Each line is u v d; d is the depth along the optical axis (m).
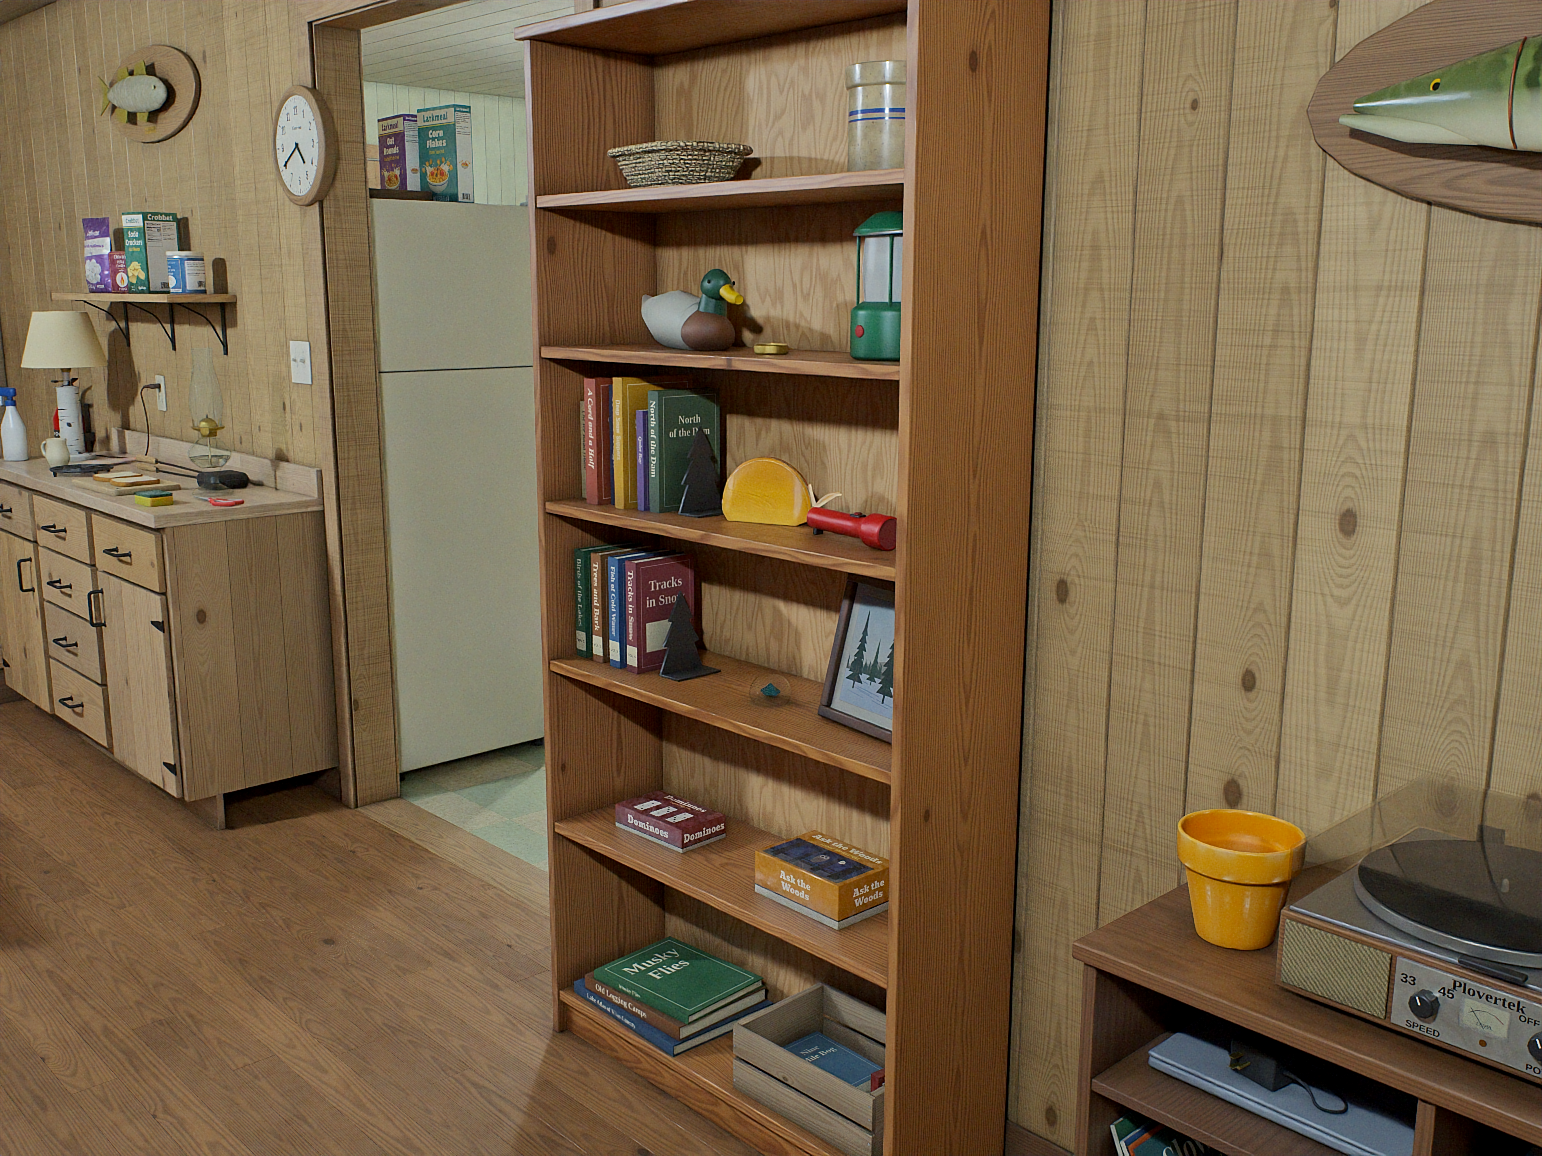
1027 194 2.030
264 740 3.900
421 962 3.101
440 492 4.150
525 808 4.019
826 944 2.218
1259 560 1.908
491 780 4.247
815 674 2.526
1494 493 1.678
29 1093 2.593
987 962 2.248
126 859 3.652
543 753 4.494
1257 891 1.599
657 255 2.686
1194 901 1.655
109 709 4.139
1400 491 1.759
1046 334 2.108
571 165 2.531
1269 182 1.827
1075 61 2.009
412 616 4.147
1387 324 1.742
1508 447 1.660
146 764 3.920
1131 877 2.129
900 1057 2.128
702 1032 2.594
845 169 2.311
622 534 2.734
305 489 3.940
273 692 3.898
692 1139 2.459
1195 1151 1.768
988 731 2.158
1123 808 2.123
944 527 2.013
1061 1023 2.265
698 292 2.615
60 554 4.245
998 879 2.234
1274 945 1.644
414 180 4.329
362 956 3.127
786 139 2.399
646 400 2.503
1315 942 1.476
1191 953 1.624
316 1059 2.709
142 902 3.397
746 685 2.494
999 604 2.129
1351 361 1.781
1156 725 2.061
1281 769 1.926
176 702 3.741
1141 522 2.033
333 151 3.592
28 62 5.173
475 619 4.297
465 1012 2.887
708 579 2.706
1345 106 1.720
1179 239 1.930
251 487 4.101
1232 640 1.954
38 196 5.292
